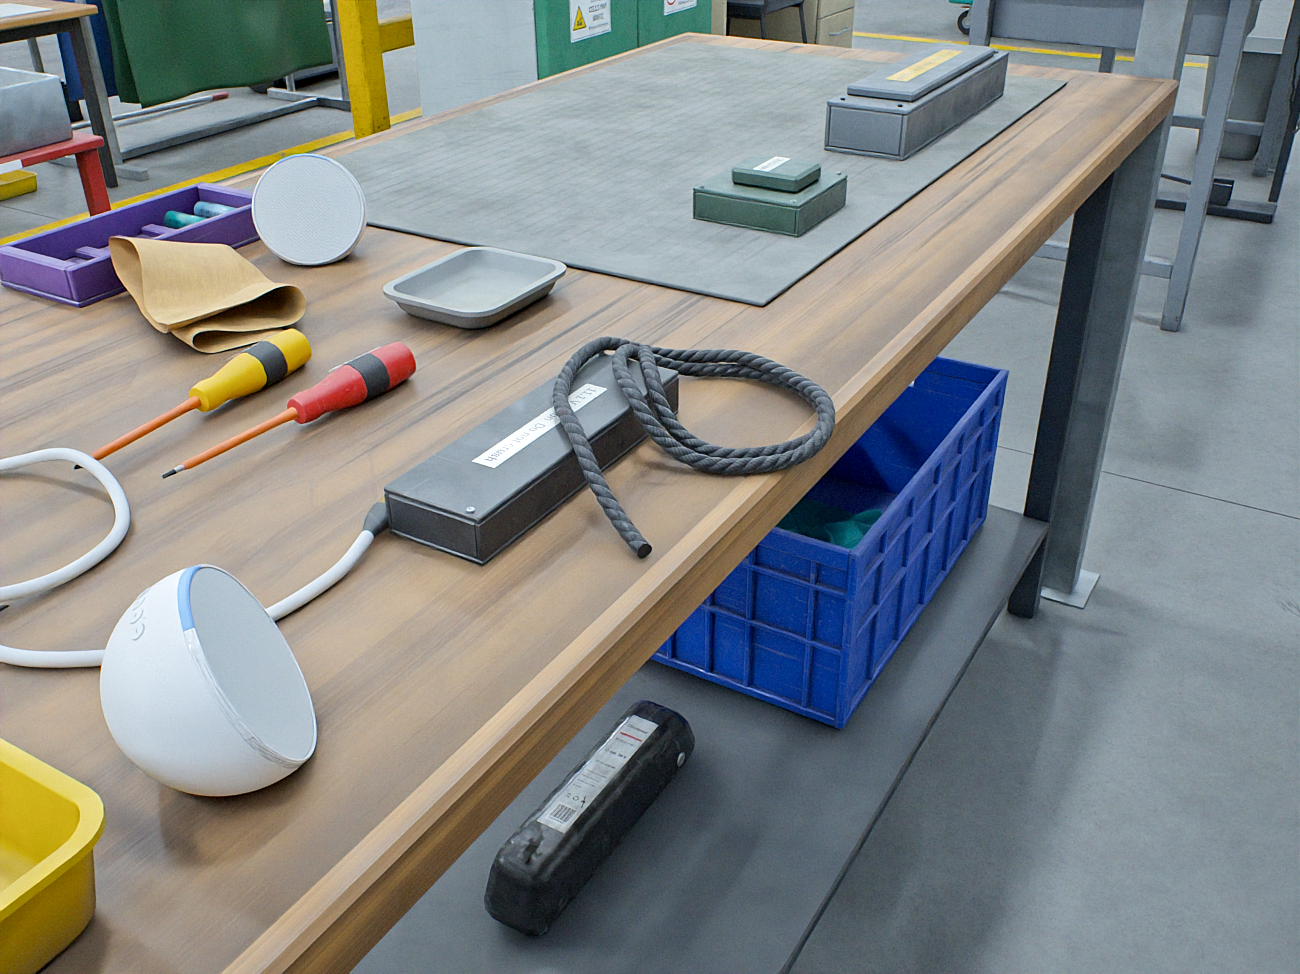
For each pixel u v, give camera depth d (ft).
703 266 3.465
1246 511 7.926
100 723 1.825
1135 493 8.137
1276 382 9.600
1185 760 5.930
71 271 3.220
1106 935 5.040
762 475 2.456
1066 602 7.045
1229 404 9.272
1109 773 5.858
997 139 4.709
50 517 2.339
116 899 1.536
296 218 3.501
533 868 4.161
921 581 5.765
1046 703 6.304
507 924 4.228
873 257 3.565
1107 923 5.093
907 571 5.399
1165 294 11.244
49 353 3.015
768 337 3.062
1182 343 10.273
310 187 3.499
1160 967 4.903
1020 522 6.602
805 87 5.450
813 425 2.644
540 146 4.616
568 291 3.349
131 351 3.021
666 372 2.644
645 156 4.480
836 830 4.683
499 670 1.925
